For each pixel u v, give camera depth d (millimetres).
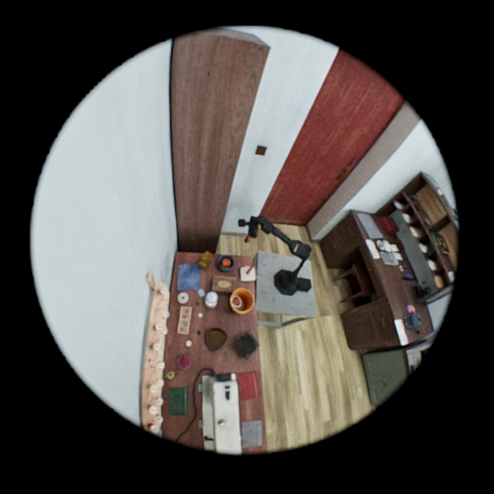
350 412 1588
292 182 2065
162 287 633
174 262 1354
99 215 273
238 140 766
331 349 1922
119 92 263
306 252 1087
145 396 481
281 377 1669
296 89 1053
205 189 987
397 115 1387
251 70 548
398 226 2040
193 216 1171
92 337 259
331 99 1326
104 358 295
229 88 593
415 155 1460
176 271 1217
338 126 1522
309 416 1519
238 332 1114
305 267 1566
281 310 1317
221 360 1010
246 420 872
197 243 1453
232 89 596
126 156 348
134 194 424
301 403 1575
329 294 2286
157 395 581
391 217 2090
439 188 1541
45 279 158
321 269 2460
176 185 949
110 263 327
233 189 1747
